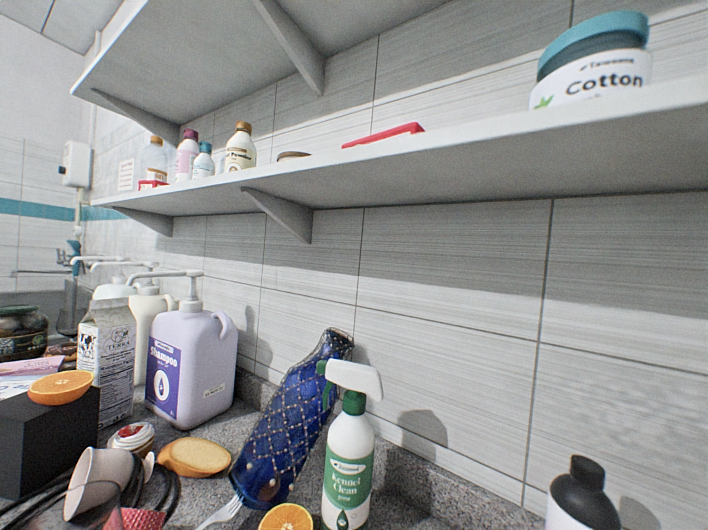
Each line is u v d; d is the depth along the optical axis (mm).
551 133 194
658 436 287
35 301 1685
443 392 414
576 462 248
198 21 502
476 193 359
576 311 328
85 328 511
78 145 1501
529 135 199
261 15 444
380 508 400
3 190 1575
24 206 1647
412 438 439
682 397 278
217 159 803
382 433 470
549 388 340
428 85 441
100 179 1483
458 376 402
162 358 559
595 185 291
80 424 433
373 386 345
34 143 1660
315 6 452
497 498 358
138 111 844
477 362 388
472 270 395
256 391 631
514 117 200
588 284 322
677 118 164
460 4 416
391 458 434
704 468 269
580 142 203
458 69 415
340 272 532
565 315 333
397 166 285
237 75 646
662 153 209
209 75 655
